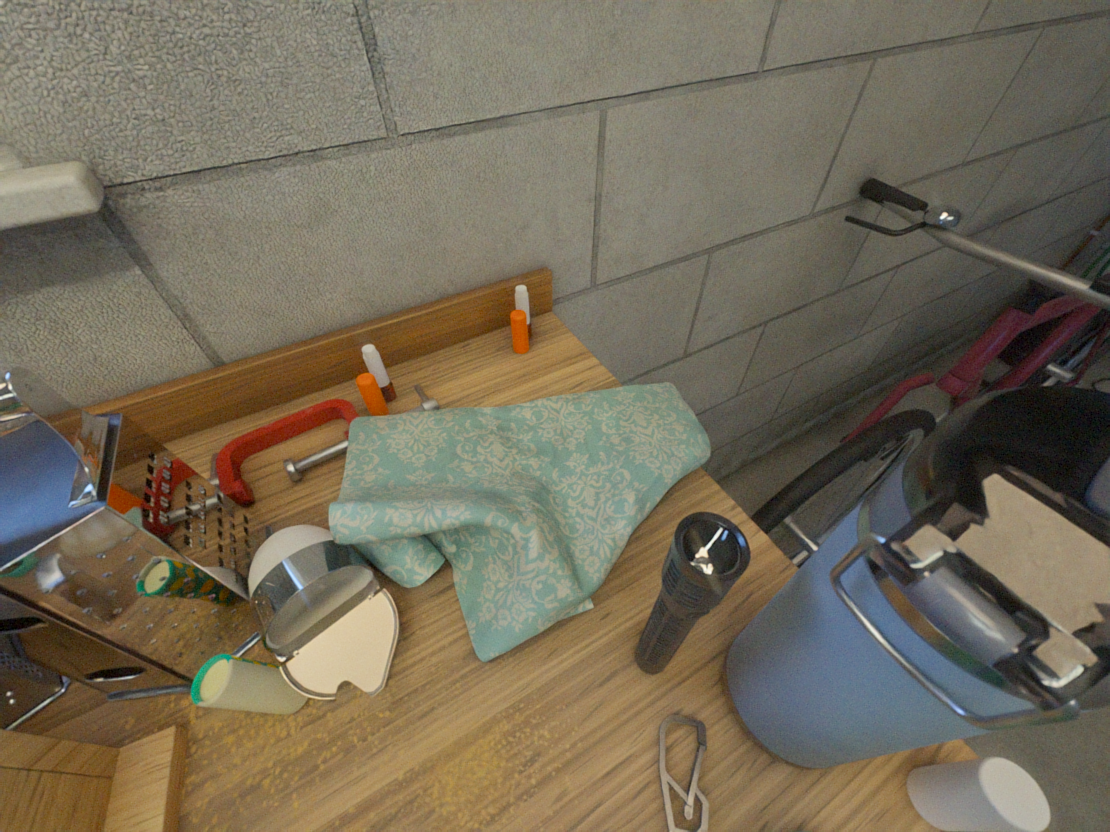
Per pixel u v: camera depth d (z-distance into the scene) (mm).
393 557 320
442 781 272
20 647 241
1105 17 832
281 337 463
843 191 780
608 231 583
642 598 344
